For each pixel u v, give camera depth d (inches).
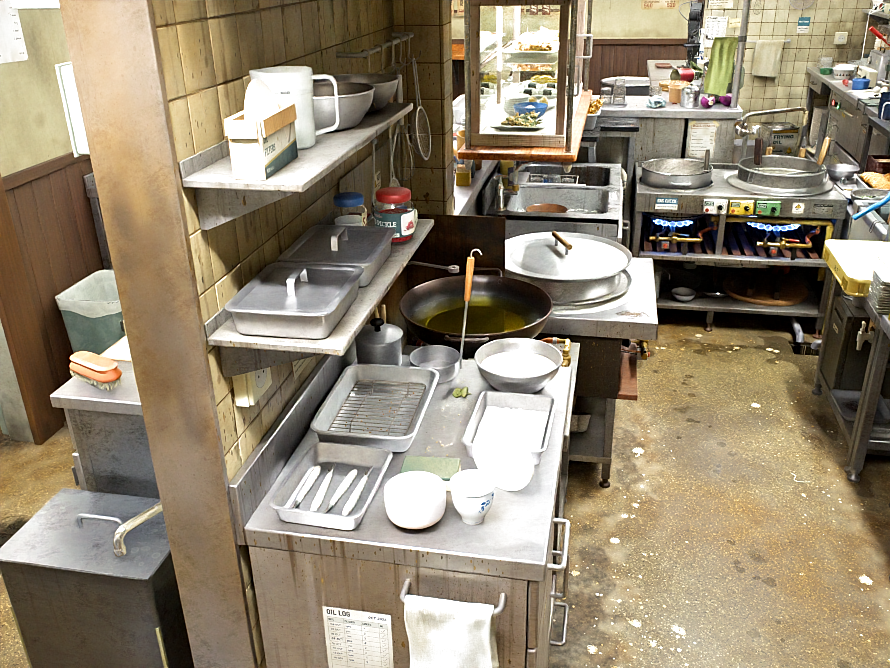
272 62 59.19
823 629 89.25
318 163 50.32
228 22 52.18
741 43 159.39
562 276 104.87
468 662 55.48
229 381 55.89
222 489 55.75
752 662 85.36
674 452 120.99
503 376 71.23
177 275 49.29
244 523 57.79
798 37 261.97
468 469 63.44
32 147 121.79
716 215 157.18
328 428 68.79
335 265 57.49
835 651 86.45
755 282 163.38
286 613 60.31
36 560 65.38
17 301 119.10
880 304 104.30
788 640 87.95
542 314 91.48
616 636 88.96
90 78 45.08
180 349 51.54
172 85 46.14
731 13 262.91
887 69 197.47
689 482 114.16
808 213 145.36
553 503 59.44
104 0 43.07
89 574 64.13
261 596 60.09
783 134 264.81
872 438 110.79
